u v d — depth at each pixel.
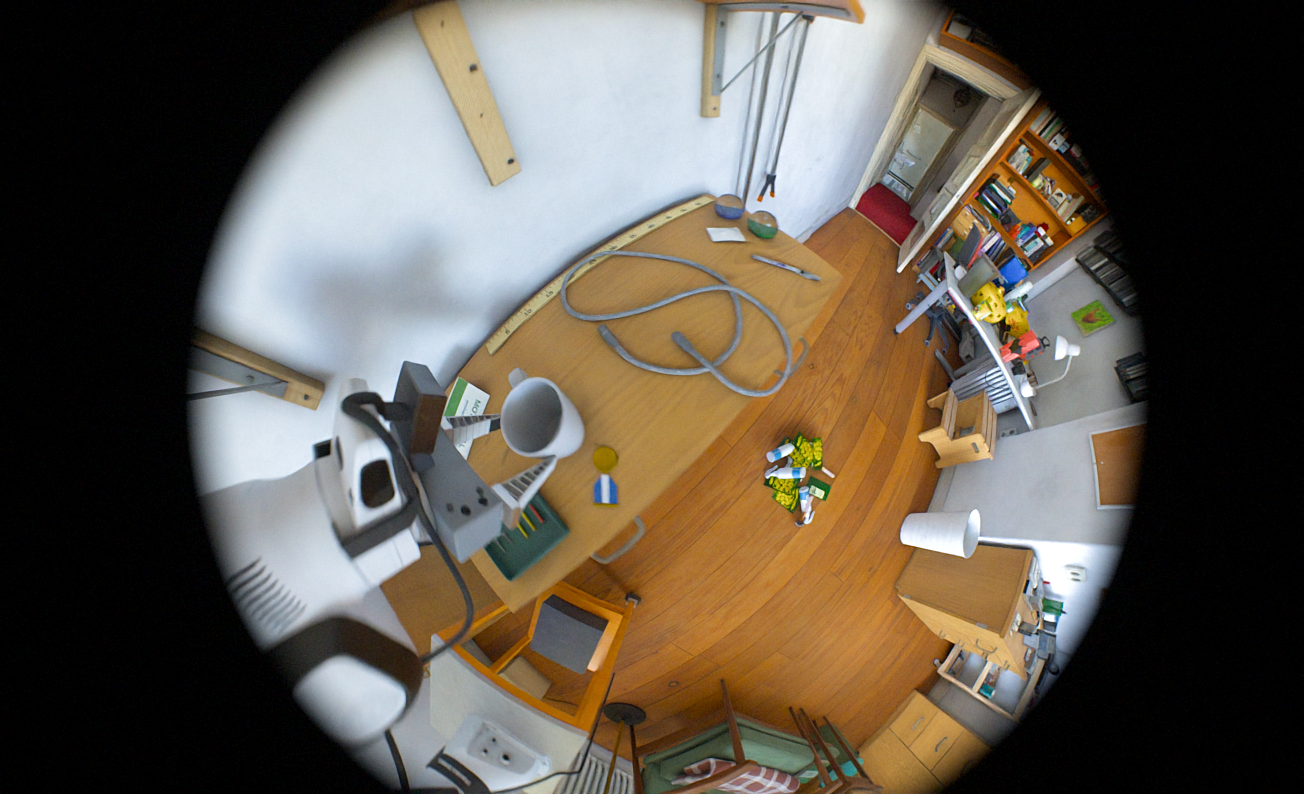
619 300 0.406
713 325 0.387
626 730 0.514
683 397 0.353
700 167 0.448
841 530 0.956
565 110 0.169
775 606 0.852
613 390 0.358
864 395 1.173
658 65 0.153
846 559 0.896
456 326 0.330
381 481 0.060
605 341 0.382
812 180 0.860
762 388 1.198
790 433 1.127
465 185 0.171
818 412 1.153
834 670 0.610
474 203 0.205
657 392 0.356
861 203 2.010
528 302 0.416
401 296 0.197
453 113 0.078
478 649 0.665
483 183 0.190
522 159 0.202
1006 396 0.553
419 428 0.091
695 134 0.342
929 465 1.001
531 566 0.274
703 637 0.814
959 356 1.263
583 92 0.155
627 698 0.641
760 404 1.174
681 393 0.355
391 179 0.082
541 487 0.317
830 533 0.958
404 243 0.154
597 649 0.630
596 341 0.383
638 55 0.125
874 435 1.099
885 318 1.349
